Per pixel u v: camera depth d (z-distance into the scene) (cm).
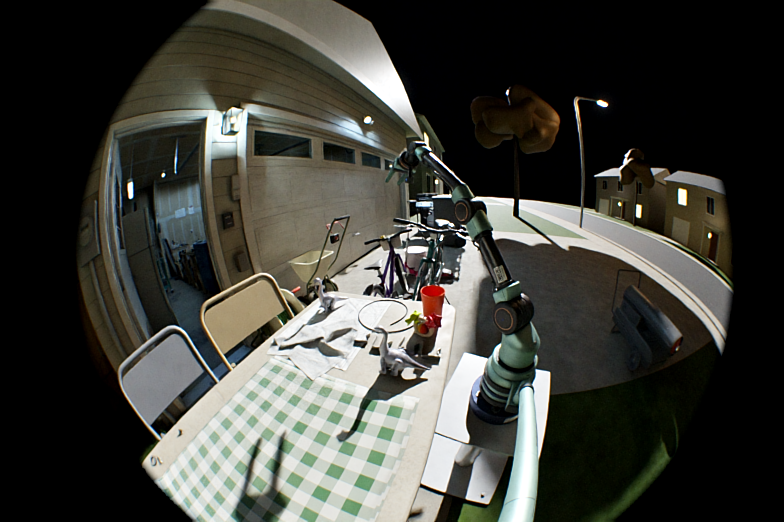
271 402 36.4
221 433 22.8
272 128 157.0
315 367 50.1
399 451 28.7
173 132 126.5
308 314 76.2
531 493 6.1
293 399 38.6
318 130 218.1
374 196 423.1
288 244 211.6
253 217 161.4
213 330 55.2
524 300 39.3
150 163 143.4
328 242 286.8
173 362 33.5
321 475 21.8
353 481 21.6
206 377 100.3
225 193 116.1
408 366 47.7
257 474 17.4
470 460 60.2
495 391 40.2
